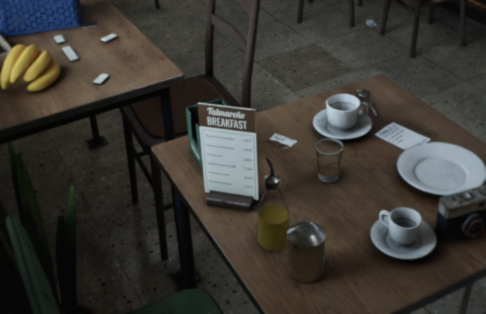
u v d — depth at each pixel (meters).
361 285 1.189
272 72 3.547
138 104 2.359
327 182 1.442
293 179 1.457
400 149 1.532
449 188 1.397
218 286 2.277
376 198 1.389
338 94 1.612
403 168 1.441
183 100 2.365
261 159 1.525
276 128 1.631
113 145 3.035
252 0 2.090
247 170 1.351
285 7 4.272
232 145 1.331
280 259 1.253
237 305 2.202
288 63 3.624
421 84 3.364
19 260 1.178
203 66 3.643
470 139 1.552
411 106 1.686
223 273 2.328
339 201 1.387
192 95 2.387
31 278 1.139
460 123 3.048
